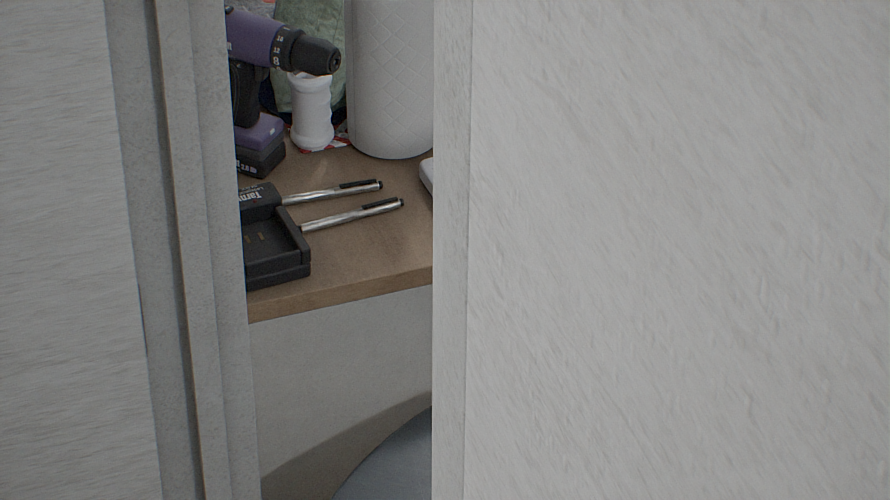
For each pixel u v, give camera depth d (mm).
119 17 1648
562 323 605
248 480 2041
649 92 499
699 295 496
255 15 2223
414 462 2147
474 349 707
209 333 1882
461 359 727
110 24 1650
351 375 2261
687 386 517
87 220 1710
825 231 421
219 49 1702
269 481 2321
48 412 1829
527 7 574
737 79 447
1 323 1746
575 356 600
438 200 717
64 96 1624
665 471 546
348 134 2382
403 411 2327
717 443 505
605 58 523
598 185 549
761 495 485
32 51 1588
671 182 498
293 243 2173
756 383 473
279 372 2219
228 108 1744
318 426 2293
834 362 430
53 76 1609
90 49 1605
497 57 611
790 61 420
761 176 446
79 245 1723
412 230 2250
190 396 1940
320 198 2290
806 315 439
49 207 1688
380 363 2265
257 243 2193
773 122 434
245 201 2205
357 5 2232
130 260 1753
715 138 466
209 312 1866
